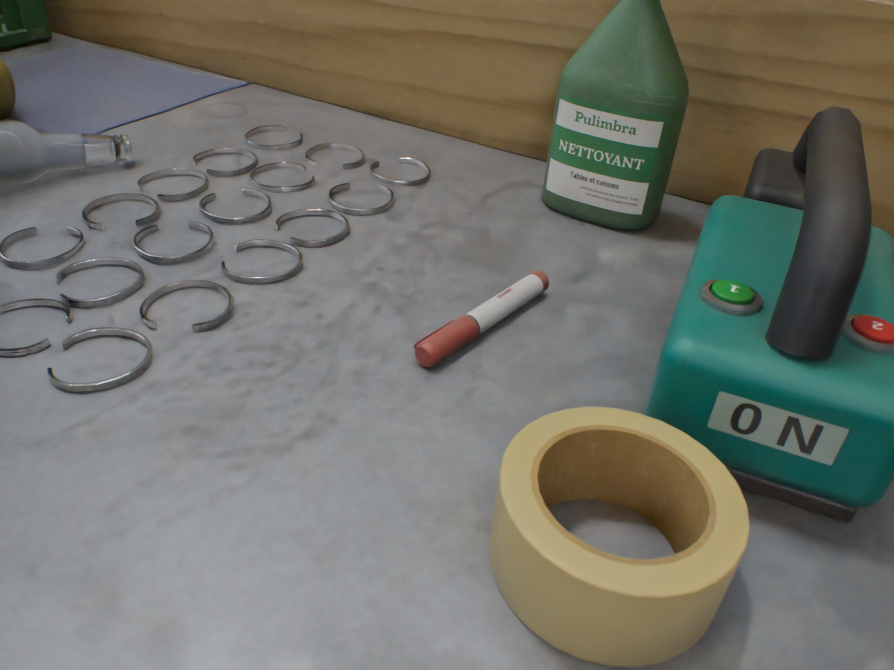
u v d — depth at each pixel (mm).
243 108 838
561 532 301
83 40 1032
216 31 904
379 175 697
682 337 366
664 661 310
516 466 329
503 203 677
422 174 719
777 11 597
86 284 518
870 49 577
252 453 394
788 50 607
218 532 350
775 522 379
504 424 426
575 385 461
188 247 570
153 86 879
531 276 537
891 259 452
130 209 616
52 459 381
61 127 754
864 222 340
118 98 837
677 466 345
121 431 401
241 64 909
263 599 322
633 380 469
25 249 552
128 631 305
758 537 370
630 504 377
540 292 539
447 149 779
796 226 478
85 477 372
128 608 314
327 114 842
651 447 352
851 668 313
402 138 796
